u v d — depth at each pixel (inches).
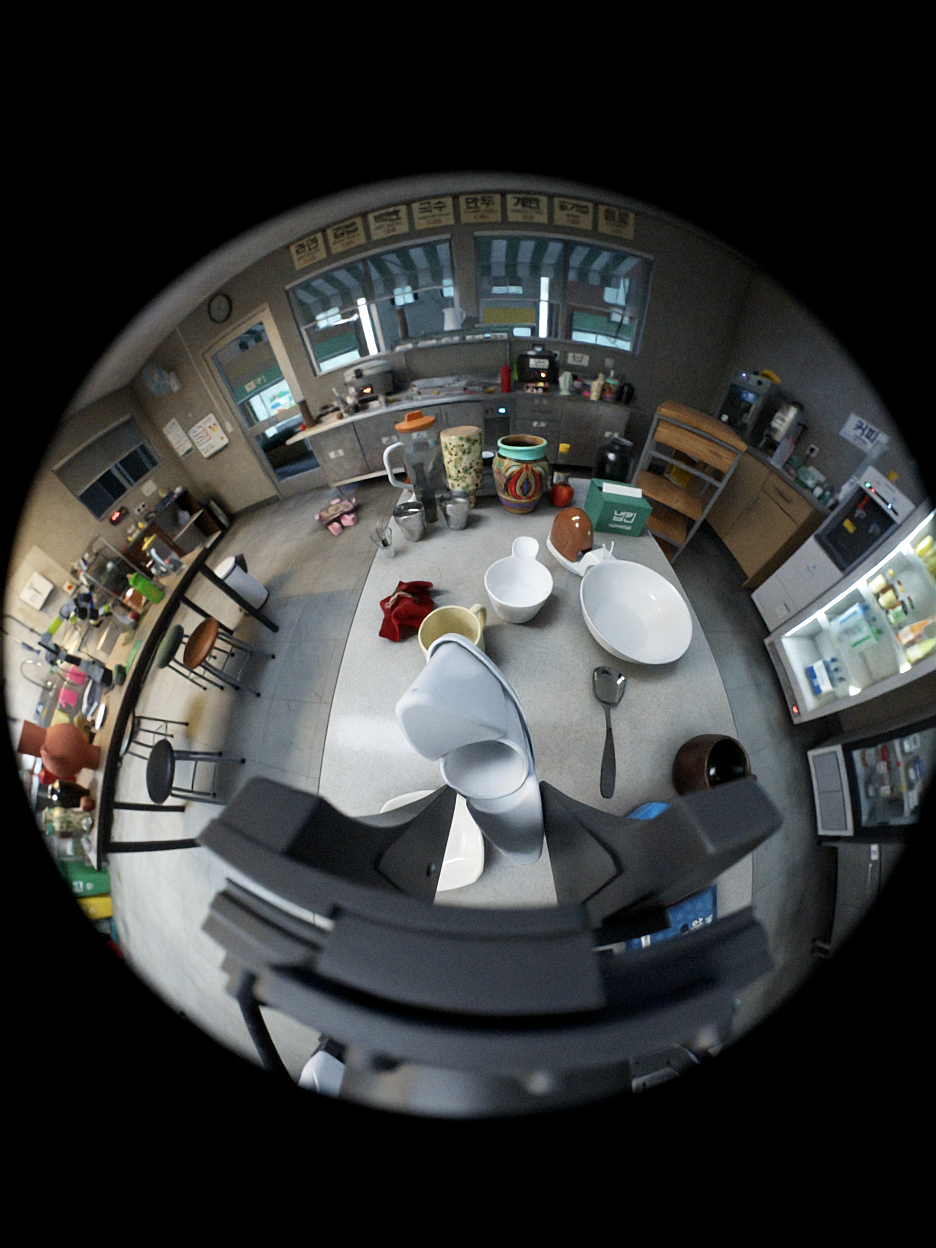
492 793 4.59
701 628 15.17
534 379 52.54
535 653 15.26
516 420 64.97
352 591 59.73
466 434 16.14
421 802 3.33
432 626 13.68
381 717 13.91
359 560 65.60
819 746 25.62
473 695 3.92
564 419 62.83
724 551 59.88
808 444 22.62
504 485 19.40
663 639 13.58
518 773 4.61
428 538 21.49
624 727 12.57
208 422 52.21
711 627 47.46
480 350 53.77
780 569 37.90
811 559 27.77
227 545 88.38
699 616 49.22
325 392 60.99
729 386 33.04
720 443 25.65
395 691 14.66
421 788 11.88
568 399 49.28
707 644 14.48
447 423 64.44
